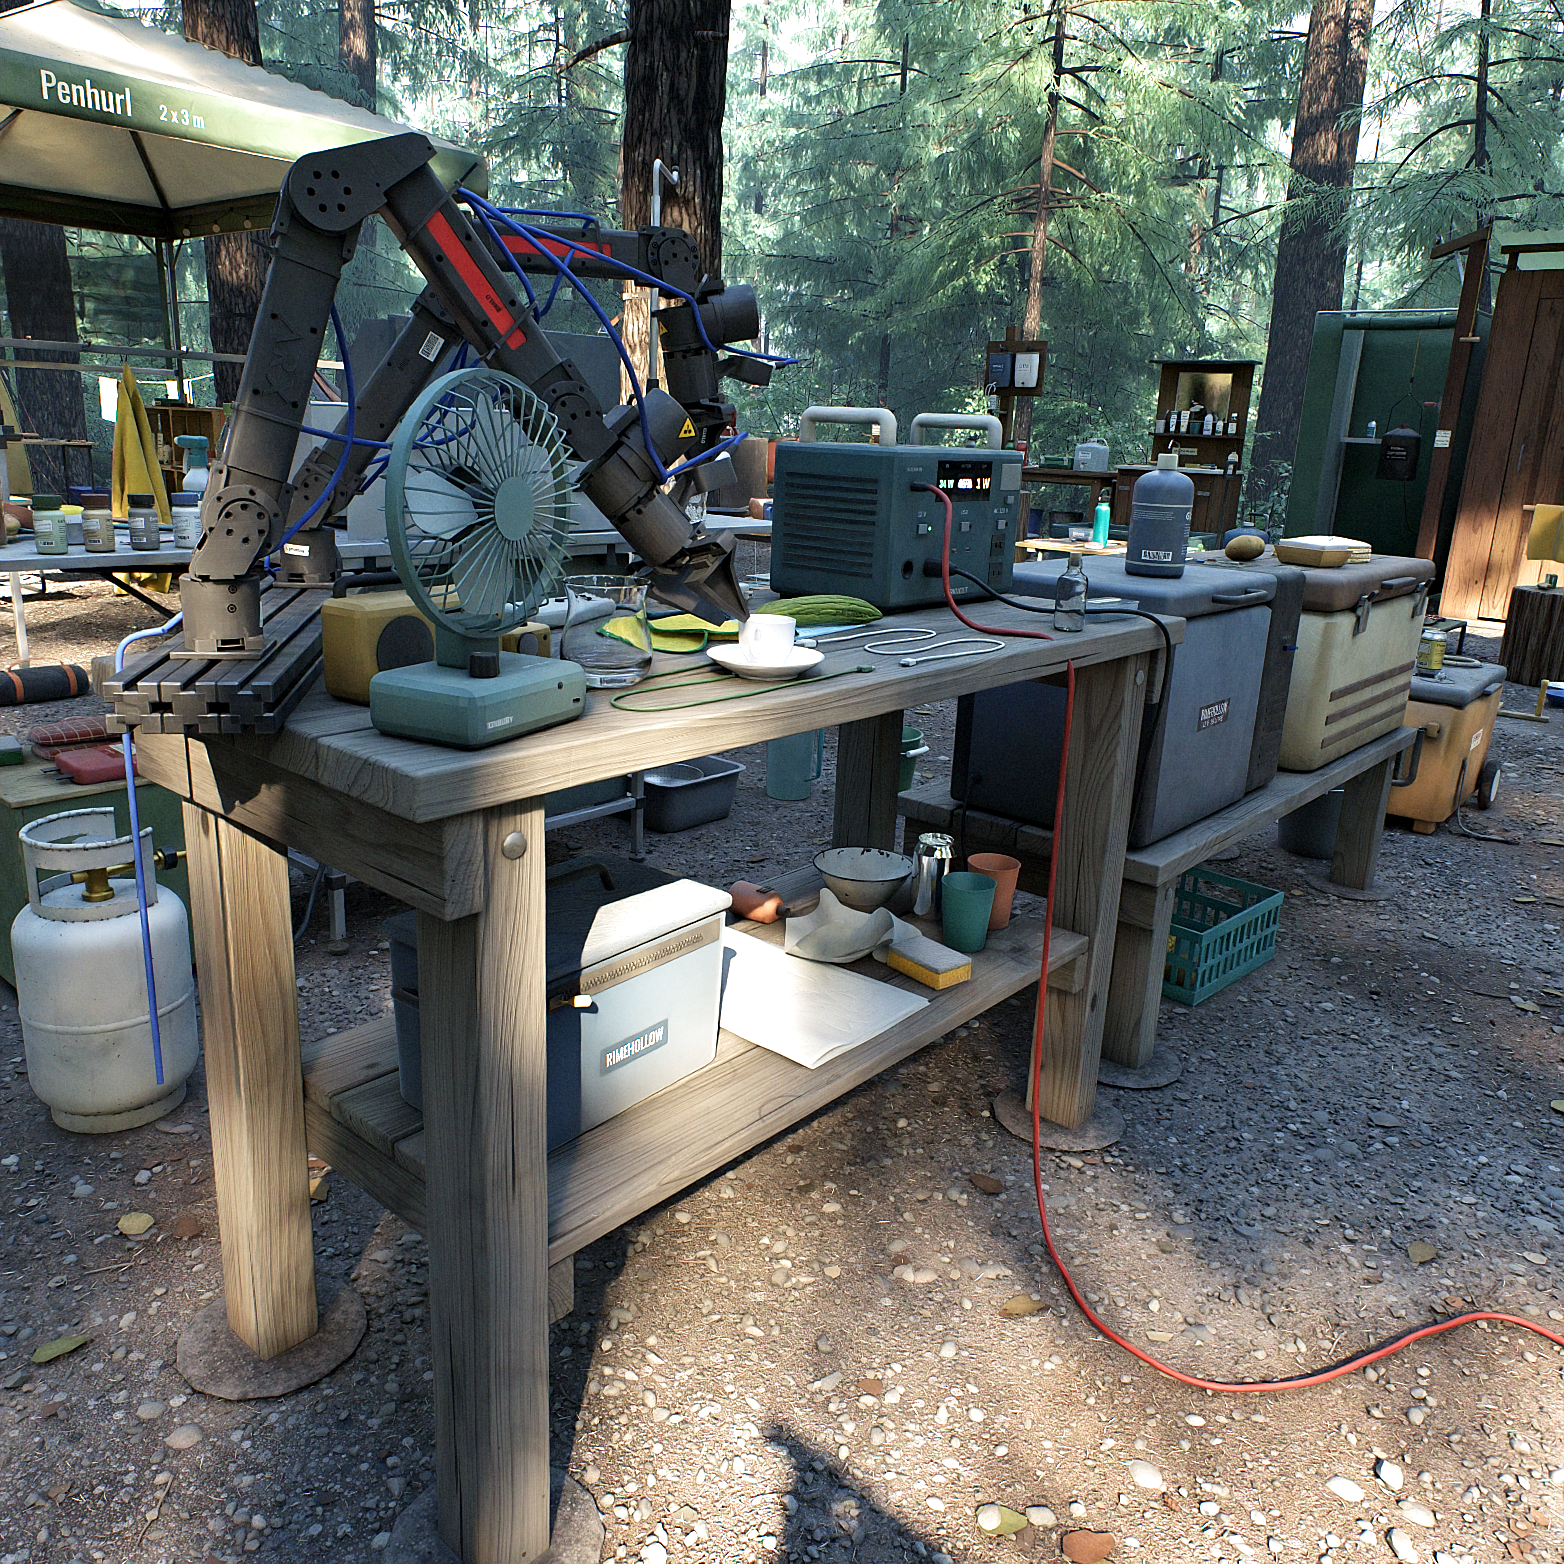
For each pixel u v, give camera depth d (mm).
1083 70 12891
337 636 1053
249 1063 1314
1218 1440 1367
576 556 2768
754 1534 1227
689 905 1368
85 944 1743
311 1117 1373
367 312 20955
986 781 2193
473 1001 992
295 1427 1333
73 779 2150
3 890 2155
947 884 1817
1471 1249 1718
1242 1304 1591
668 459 1158
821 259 17526
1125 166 13918
